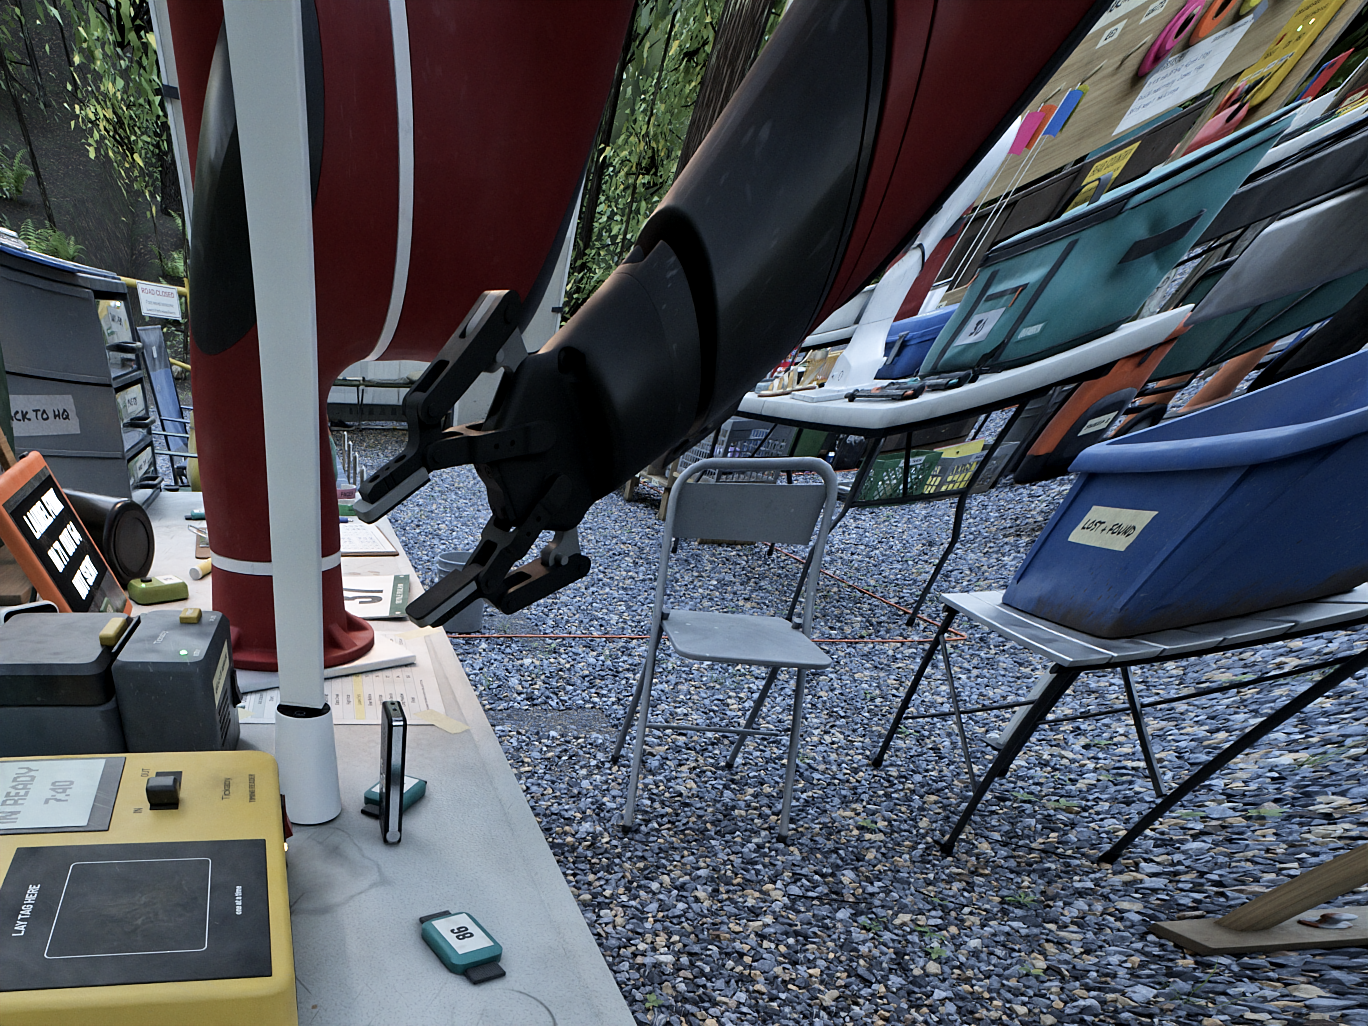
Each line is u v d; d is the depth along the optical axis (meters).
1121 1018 1.579
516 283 0.650
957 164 0.389
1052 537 1.959
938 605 3.903
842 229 0.371
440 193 0.593
